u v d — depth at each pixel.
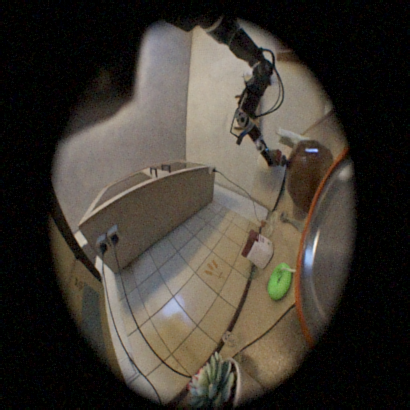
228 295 0.286
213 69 0.468
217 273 0.370
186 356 0.096
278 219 0.277
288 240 0.147
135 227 0.332
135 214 0.317
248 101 0.157
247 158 0.876
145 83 0.378
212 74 0.529
